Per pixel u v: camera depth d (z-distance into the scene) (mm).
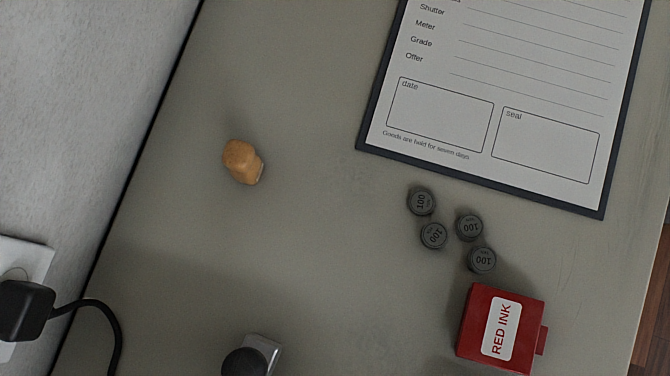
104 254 547
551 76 576
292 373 529
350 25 589
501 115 569
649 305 1282
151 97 560
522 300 523
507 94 573
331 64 582
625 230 554
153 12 510
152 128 569
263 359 453
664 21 592
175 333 535
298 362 531
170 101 574
